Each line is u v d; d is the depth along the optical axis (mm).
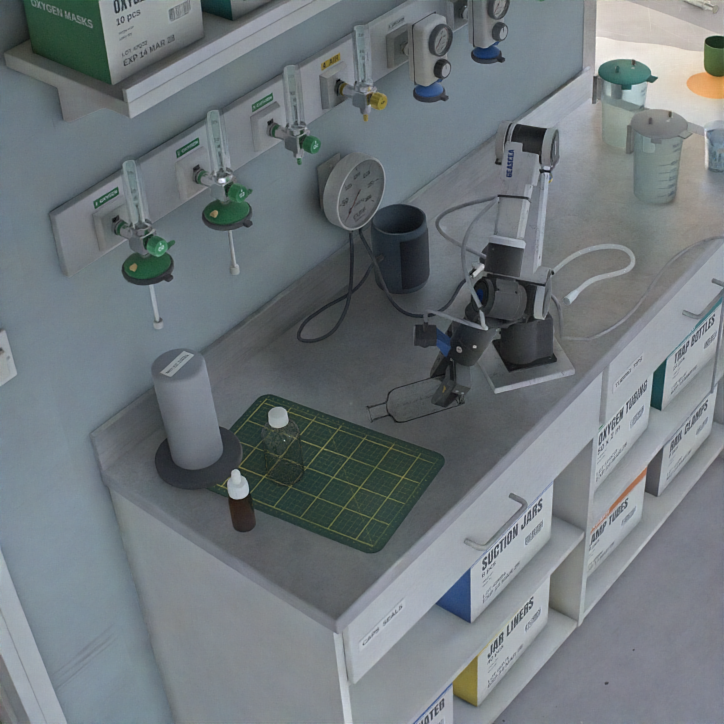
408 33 2332
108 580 2265
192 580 2150
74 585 2194
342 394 2284
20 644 2106
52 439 2042
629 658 2825
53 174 1872
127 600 2327
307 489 2095
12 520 2022
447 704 2496
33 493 2043
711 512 3175
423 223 2461
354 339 2406
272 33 1753
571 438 2361
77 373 2043
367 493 2082
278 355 2377
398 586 2010
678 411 2904
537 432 2211
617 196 2752
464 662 2371
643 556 3073
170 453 2154
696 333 2911
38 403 1992
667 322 2559
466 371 2146
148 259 1944
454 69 2621
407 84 2508
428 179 2675
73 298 1984
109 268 2027
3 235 1831
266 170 2258
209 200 2165
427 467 2125
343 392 2288
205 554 2067
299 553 1986
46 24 1660
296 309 2434
